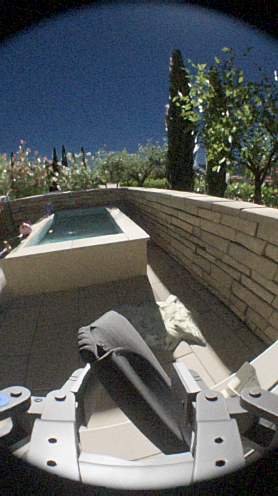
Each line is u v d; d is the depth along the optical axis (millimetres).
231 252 1285
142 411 57
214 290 1568
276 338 863
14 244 1642
